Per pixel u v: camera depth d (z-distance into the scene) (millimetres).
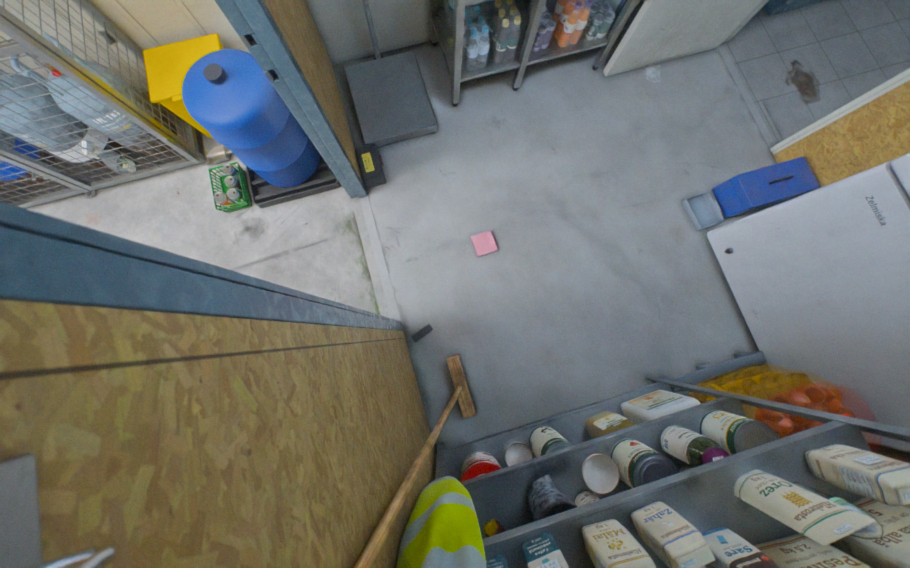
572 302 1777
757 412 1309
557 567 679
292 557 324
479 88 2013
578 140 1953
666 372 1713
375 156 1829
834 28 2106
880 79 2039
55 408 171
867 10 2132
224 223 1847
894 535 696
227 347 318
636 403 1467
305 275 1796
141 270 247
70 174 1706
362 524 513
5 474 142
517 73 1878
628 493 830
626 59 1914
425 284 1790
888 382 1220
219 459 269
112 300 218
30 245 181
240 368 328
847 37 2094
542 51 1830
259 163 1575
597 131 1964
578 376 1707
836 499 727
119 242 235
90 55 1606
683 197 1890
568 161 1927
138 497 199
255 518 290
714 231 1755
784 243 1433
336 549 413
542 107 1991
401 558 591
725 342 1742
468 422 1663
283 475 348
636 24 1684
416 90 1912
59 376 177
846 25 2111
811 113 1993
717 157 1937
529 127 1966
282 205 1869
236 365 324
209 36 1624
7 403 154
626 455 1077
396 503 569
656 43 1855
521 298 1779
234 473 281
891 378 1208
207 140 1940
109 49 1604
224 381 301
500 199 1882
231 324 334
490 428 1659
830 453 793
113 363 207
